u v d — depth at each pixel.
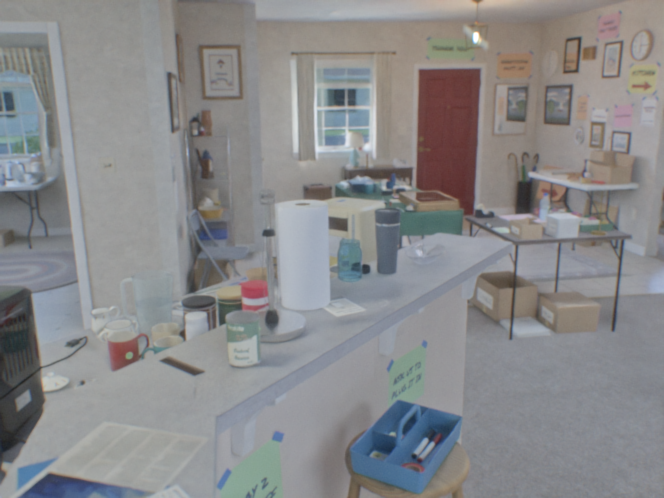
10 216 7.499
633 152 6.332
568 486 2.601
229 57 6.105
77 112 4.093
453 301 2.424
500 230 4.265
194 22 5.993
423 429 1.659
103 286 4.408
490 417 3.163
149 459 0.991
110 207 4.280
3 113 7.248
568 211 4.645
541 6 6.558
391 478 1.443
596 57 6.877
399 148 8.098
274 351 1.408
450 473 1.499
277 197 7.988
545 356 3.891
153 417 1.124
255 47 6.144
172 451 1.013
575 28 7.257
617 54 6.480
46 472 0.962
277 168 7.895
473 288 2.470
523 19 7.657
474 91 8.077
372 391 1.961
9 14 3.886
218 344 1.453
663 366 3.729
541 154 8.193
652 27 5.963
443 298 2.337
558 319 4.228
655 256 6.235
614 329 4.276
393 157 8.114
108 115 4.129
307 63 7.548
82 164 4.179
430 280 1.935
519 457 2.812
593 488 2.587
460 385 2.616
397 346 2.066
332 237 7.287
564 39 7.501
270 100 7.670
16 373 1.319
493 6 6.494
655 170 6.024
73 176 4.175
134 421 1.111
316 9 6.508
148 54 4.077
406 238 7.181
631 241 6.438
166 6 4.610
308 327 1.553
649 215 6.140
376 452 1.580
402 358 2.109
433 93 7.996
